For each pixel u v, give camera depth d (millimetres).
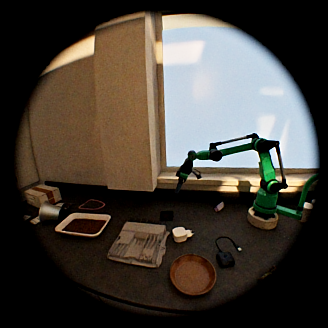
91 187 982
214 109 850
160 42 779
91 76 793
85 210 797
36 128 975
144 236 558
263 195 581
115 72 650
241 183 779
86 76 798
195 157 576
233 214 718
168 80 853
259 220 586
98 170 957
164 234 589
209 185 839
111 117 716
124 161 768
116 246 499
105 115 719
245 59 736
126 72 642
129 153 750
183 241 558
